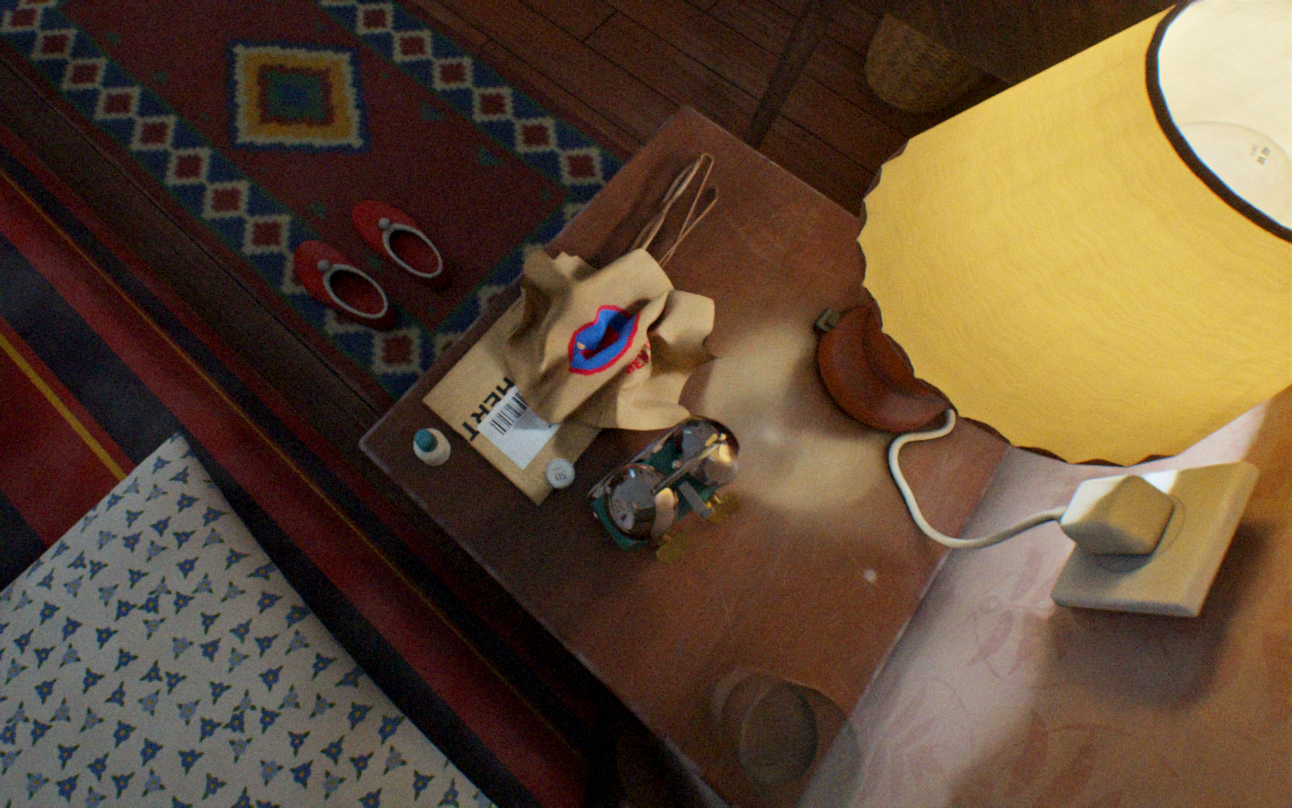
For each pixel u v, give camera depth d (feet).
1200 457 1.263
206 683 1.580
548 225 4.270
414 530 2.682
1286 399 1.182
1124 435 1.019
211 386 2.446
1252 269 0.766
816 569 1.639
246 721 1.547
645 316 1.703
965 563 1.709
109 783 1.478
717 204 2.028
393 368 3.913
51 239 2.556
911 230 1.134
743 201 2.032
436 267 4.143
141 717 1.536
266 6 4.973
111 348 2.273
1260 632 0.939
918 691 1.513
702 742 1.504
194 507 1.821
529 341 1.813
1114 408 0.985
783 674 1.554
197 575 1.710
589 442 1.744
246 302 4.089
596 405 1.752
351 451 3.746
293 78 4.719
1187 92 1.109
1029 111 0.974
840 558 1.649
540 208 4.317
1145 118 0.804
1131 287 0.856
